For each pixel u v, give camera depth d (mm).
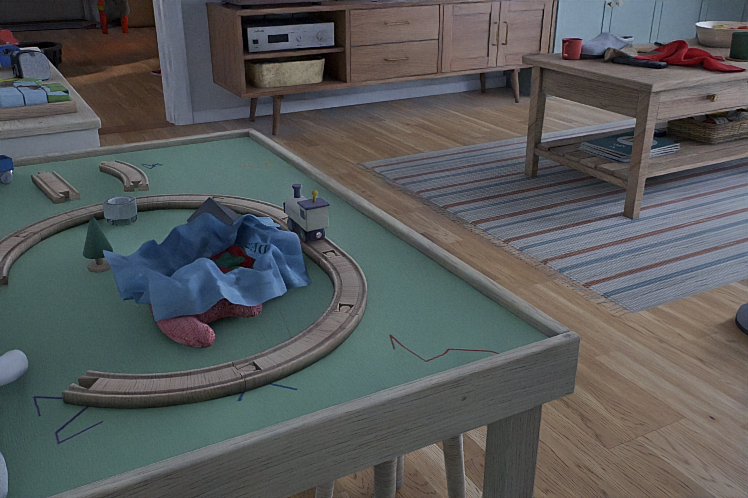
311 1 3345
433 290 915
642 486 1315
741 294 1995
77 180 1314
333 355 777
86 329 829
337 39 3544
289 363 741
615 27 4278
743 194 2712
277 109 3478
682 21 4527
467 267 943
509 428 822
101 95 4351
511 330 824
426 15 3624
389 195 2734
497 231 2393
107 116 3873
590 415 1504
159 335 816
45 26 7245
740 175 2917
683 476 1340
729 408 1527
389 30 3557
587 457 1386
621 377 1630
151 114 3915
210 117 3755
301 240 1033
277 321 844
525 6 3886
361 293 888
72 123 1467
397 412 695
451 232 2402
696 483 1323
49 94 1501
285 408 692
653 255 2216
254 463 634
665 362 1686
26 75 1800
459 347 791
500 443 844
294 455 653
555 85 2697
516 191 2752
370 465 703
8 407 696
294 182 1302
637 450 1405
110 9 7575
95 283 936
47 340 808
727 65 2482
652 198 2677
